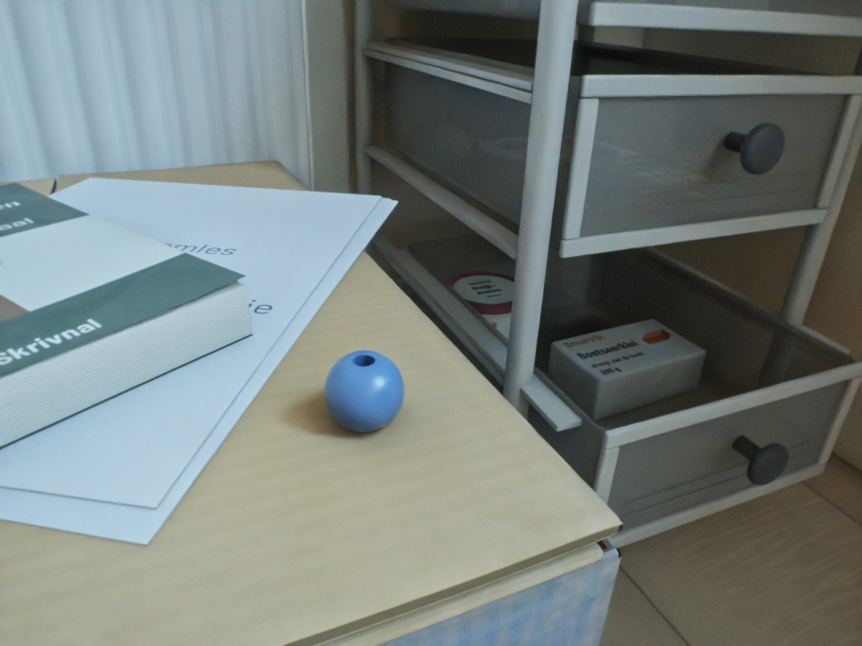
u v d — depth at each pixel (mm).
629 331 620
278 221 363
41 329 196
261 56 496
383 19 674
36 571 142
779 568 520
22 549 148
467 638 153
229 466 178
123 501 162
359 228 359
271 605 138
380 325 257
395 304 275
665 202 479
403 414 203
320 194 414
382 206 397
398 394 188
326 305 271
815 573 516
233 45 480
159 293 220
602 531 163
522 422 202
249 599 139
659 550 535
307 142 542
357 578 146
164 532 155
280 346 237
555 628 169
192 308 217
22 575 141
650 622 471
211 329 226
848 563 526
